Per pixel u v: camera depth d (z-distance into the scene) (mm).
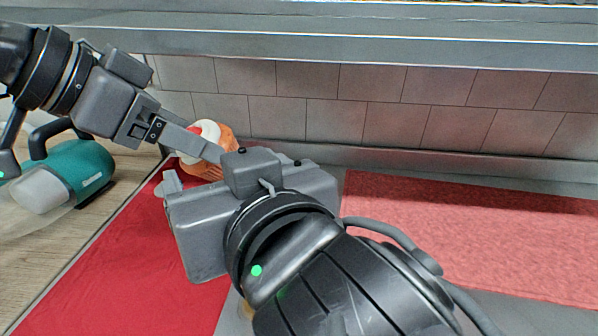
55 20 421
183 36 295
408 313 93
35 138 591
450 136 743
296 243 147
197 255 173
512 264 542
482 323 102
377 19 515
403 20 509
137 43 304
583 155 732
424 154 761
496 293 498
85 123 220
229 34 288
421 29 438
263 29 424
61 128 632
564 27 467
